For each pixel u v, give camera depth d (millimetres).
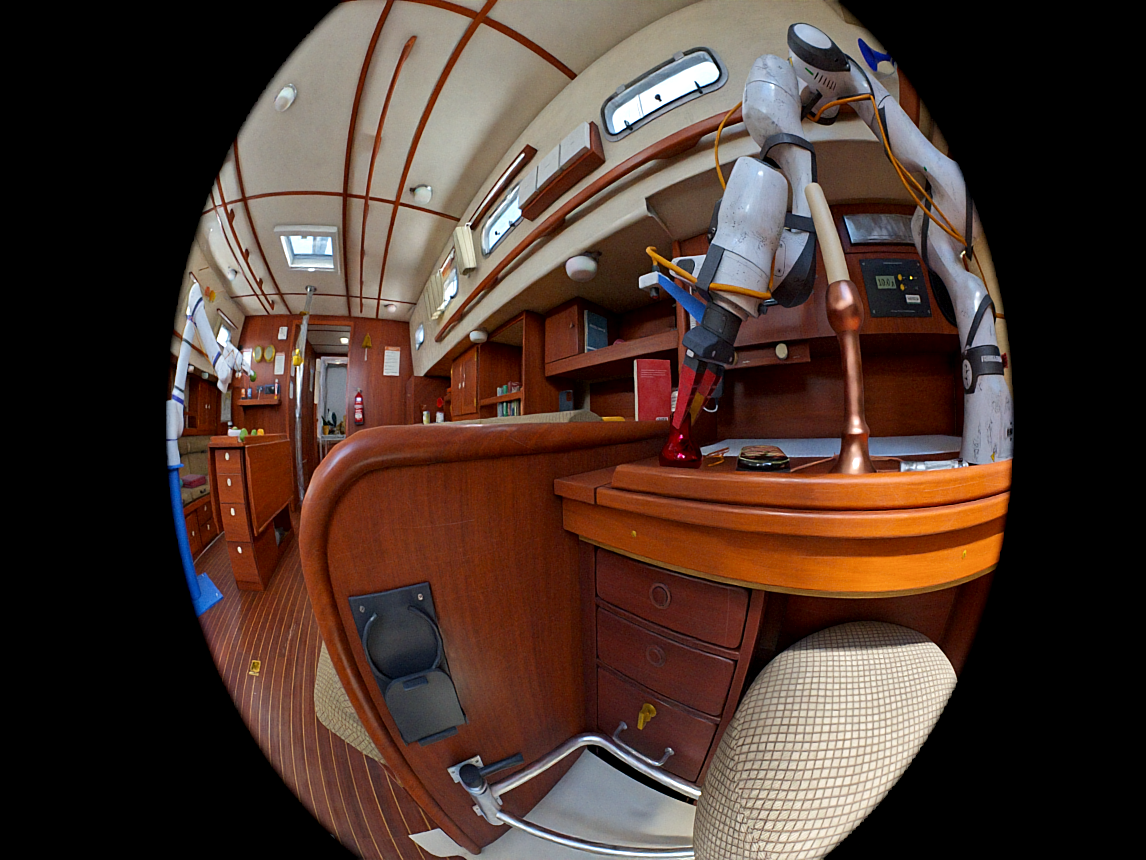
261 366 1264
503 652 296
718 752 161
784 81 160
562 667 372
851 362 174
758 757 107
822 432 679
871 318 376
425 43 313
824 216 171
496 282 1207
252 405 1169
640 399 807
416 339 2610
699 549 240
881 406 505
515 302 1214
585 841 150
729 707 218
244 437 501
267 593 487
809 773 57
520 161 900
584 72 619
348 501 178
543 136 827
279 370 1501
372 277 1726
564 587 384
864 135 164
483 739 246
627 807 252
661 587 300
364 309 2214
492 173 1111
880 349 459
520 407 1411
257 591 423
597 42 490
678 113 486
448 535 259
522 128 881
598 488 317
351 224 1051
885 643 112
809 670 163
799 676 164
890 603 171
